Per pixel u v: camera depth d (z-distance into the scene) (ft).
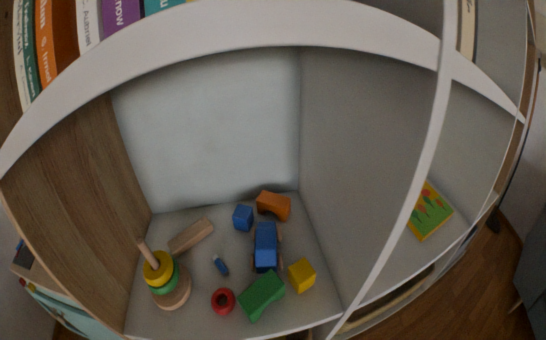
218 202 1.675
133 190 1.294
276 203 1.454
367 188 0.658
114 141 1.053
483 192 0.980
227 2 0.180
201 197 1.610
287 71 1.213
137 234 1.262
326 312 0.940
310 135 1.226
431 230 1.188
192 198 1.596
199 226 1.392
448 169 1.458
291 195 1.716
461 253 2.031
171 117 1.201
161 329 0.837
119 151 1.120
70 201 0.576
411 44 0.237
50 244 0.382
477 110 0.941
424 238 1.191
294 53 1.152
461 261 2.147
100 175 0.876
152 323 0.853
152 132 1.216
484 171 0.956
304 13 0.203
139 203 1.369
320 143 1.075
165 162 1.365
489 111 0.793
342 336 1.689
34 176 0.318
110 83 0.186
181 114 1.210
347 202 0.834
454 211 1.281
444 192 1.543
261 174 1.613
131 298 0.950
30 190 0.288
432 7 0.212
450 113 1.310
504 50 0.409
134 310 0.890
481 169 0.993
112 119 1.020
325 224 1.148
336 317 0.949
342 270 0.939
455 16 0.186
